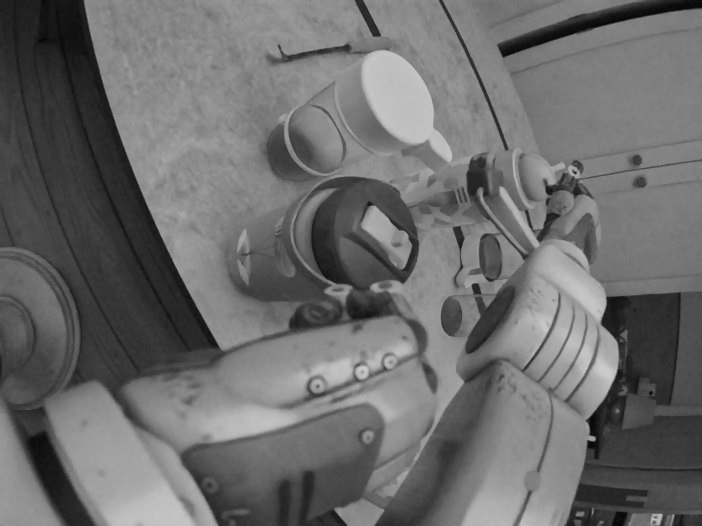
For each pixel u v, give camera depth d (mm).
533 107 1020
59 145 730
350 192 196
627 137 844
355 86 218
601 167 950
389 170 436
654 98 714
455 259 516
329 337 67
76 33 716
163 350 919
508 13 875
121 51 230
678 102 658
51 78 686
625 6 621
